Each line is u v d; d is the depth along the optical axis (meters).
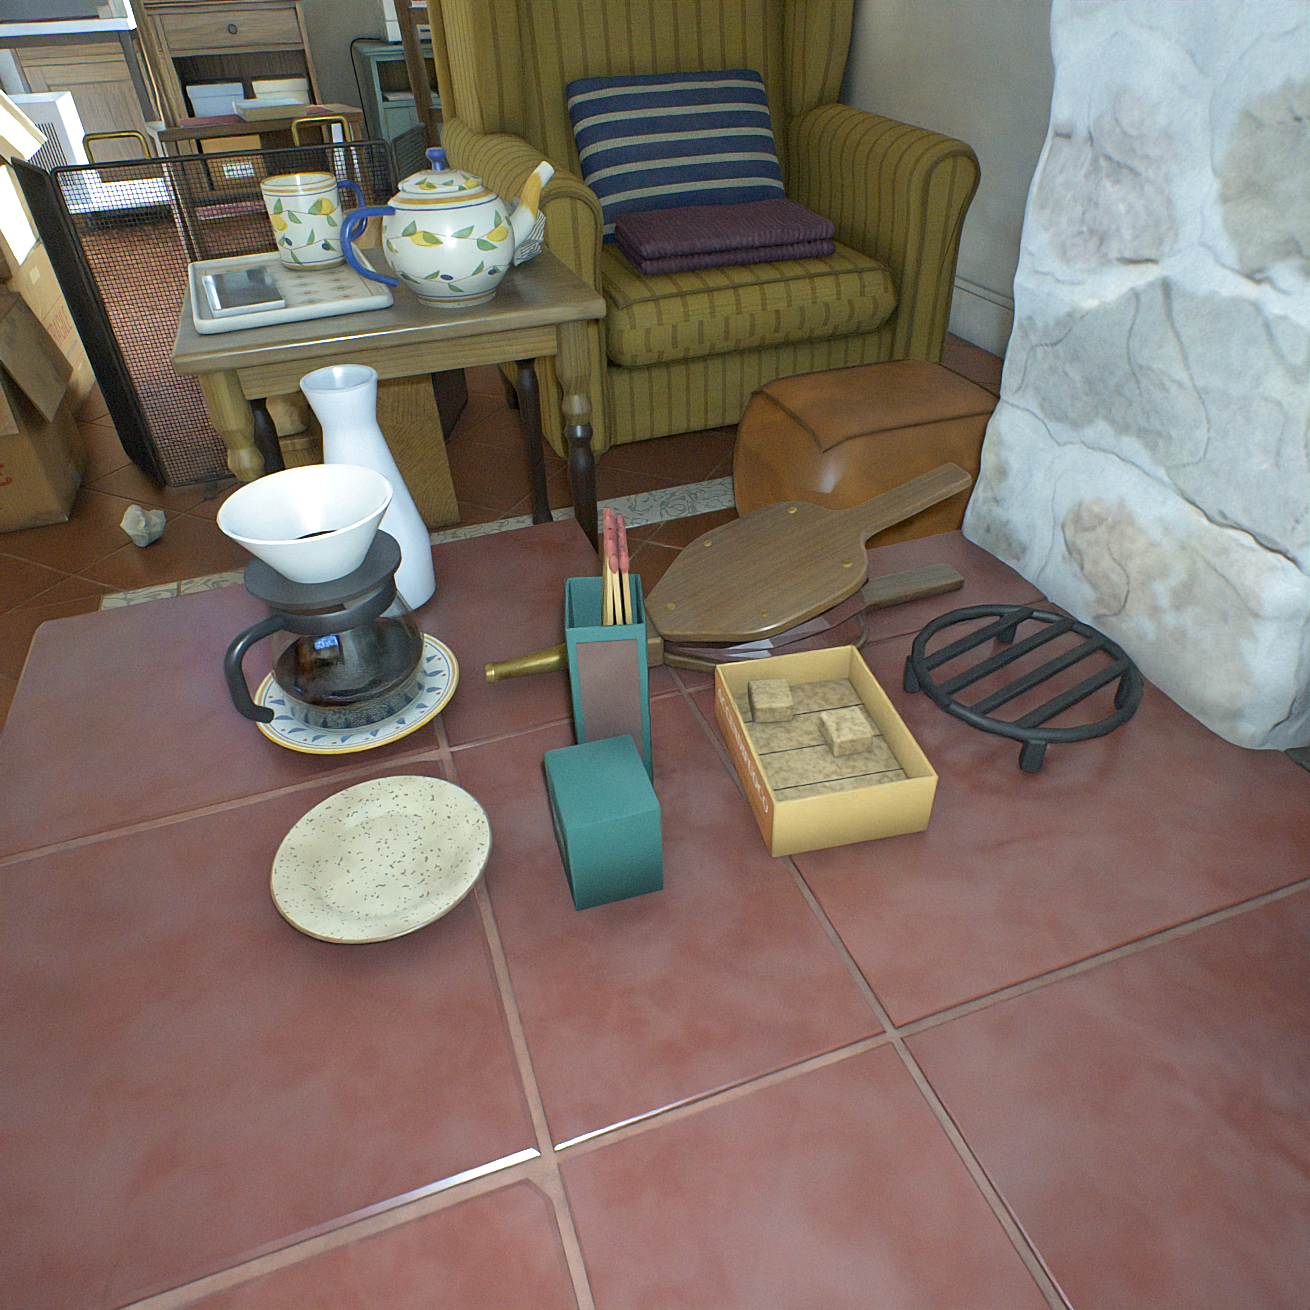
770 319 1.569
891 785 0.599
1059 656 0.725
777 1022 0.523
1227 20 0.575
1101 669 0.767
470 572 0.924
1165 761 0.678
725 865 0.614
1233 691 0.680
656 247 1.539
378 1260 0.433
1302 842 0.613
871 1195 0.449
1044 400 0.813
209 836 0.652
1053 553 0.837
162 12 3.628
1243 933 0.559
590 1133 0.477
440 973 0.556
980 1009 0.525
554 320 0.999
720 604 0.771
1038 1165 0.457
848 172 1.711
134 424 1.902
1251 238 0.591
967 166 1.534
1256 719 0.674
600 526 1.755
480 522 1.786
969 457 1.434
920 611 0.843
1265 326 0.597
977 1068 0.498
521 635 0.834
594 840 0.555
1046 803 0.649
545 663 0.766
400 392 1.610
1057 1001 0.527
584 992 0.542
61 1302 0.424
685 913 0.585
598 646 0.583
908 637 0.816
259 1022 0.534
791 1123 0.477
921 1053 0.506
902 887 0.595
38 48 3.568
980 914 0.576
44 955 0.576
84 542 1.775
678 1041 0.516
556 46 1.706
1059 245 0.749
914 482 0.812
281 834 0.651
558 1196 0.455
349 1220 0.448
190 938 0.583
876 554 0.925
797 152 1.873
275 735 0.710
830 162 1.761
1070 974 0.544
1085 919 0.571
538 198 1.031
